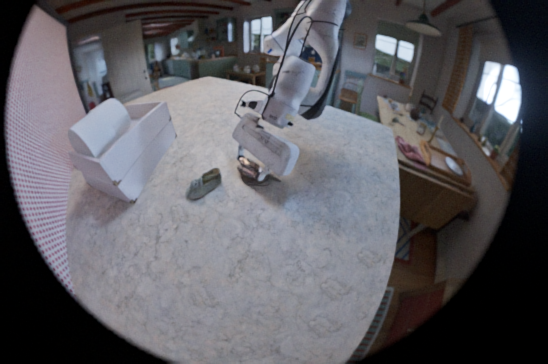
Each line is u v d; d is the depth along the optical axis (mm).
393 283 360
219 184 361
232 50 4017
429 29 558
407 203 573
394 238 186
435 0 596
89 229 140
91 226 150
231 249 217
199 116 696
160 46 6633
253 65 3842
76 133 160
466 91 641
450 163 444
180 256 184
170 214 264
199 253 199
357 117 719
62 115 282
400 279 359
